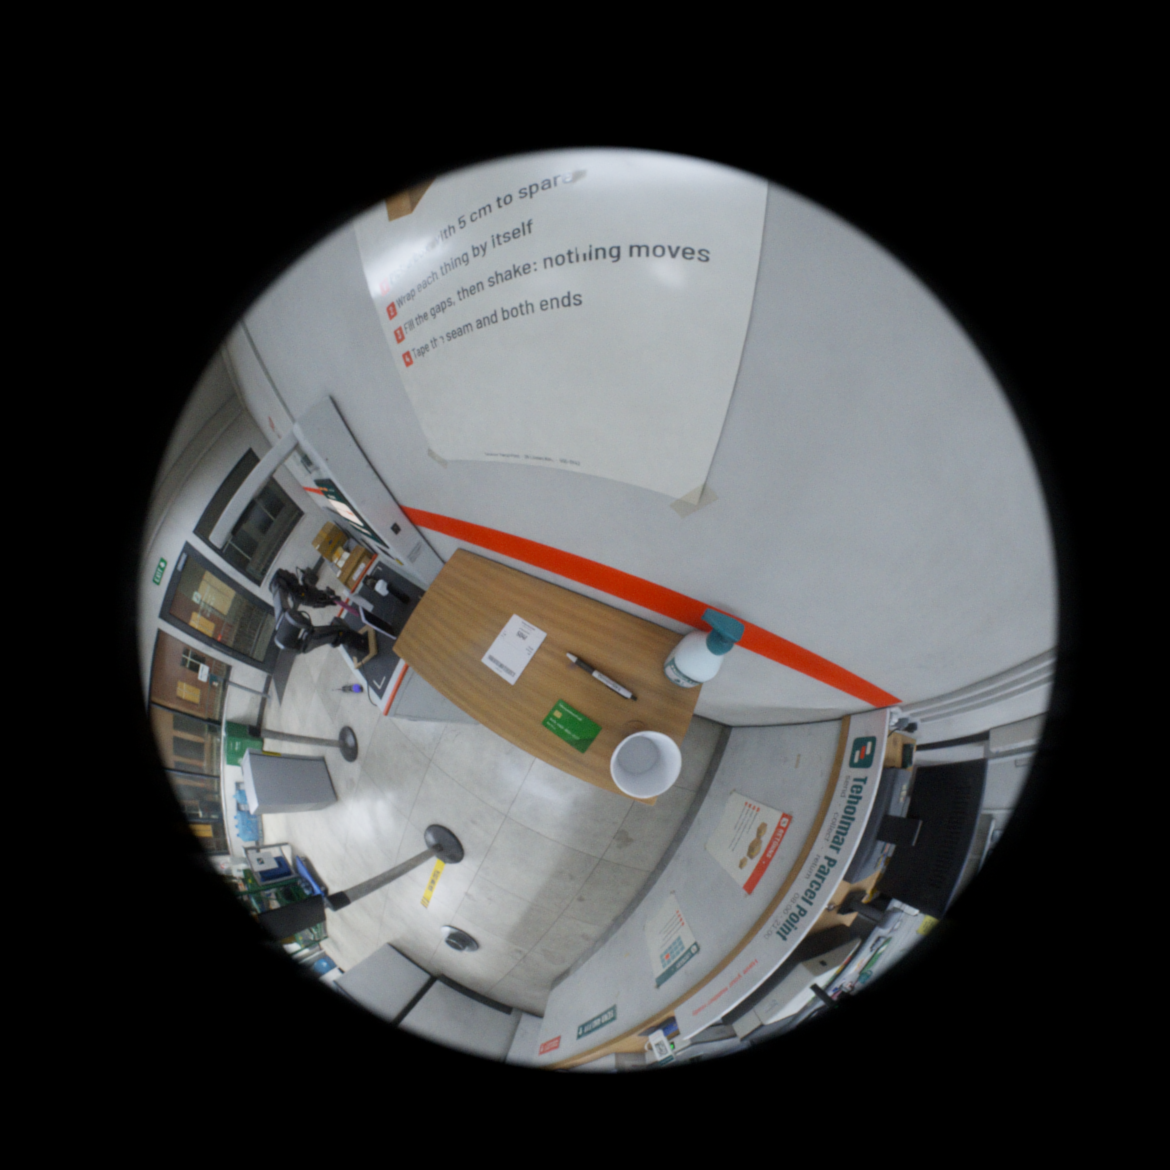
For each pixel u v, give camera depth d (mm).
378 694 537
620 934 474
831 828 215
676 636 423
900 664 163
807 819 318
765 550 195
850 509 107
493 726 361
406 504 444
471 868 780
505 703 379
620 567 336
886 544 99
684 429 137
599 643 422
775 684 432
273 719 927
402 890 526
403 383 139
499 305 69
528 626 438
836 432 74
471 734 1202
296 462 537
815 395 64
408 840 799
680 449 153
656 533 250
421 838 831
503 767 1125
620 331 83
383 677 562
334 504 404
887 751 279
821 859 172
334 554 1276
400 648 421
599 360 108
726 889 354
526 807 1023
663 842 906
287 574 300
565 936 534
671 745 271
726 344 68
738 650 385
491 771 1111
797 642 280
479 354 113
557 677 398
